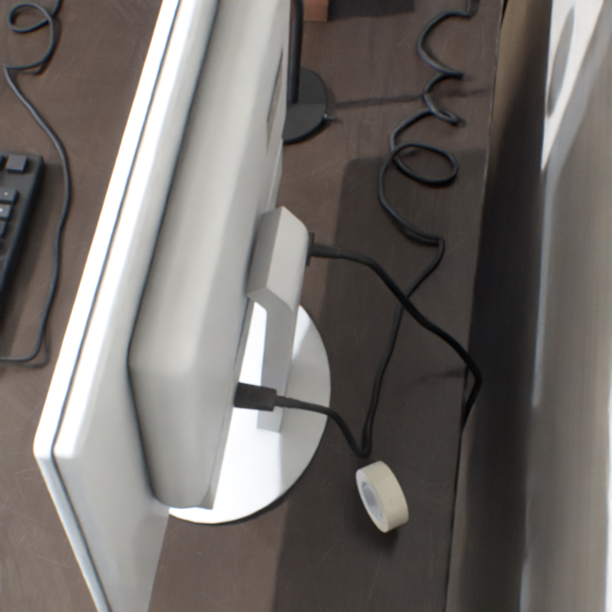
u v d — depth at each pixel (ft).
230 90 2.194
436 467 3.202
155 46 2.074
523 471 3.362
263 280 2.528
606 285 2.623
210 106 2.170
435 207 3.627
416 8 4.029
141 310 1.965
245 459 3.110
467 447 4.863
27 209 3.422
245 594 2.982
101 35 3.838
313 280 3.456
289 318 2.613
